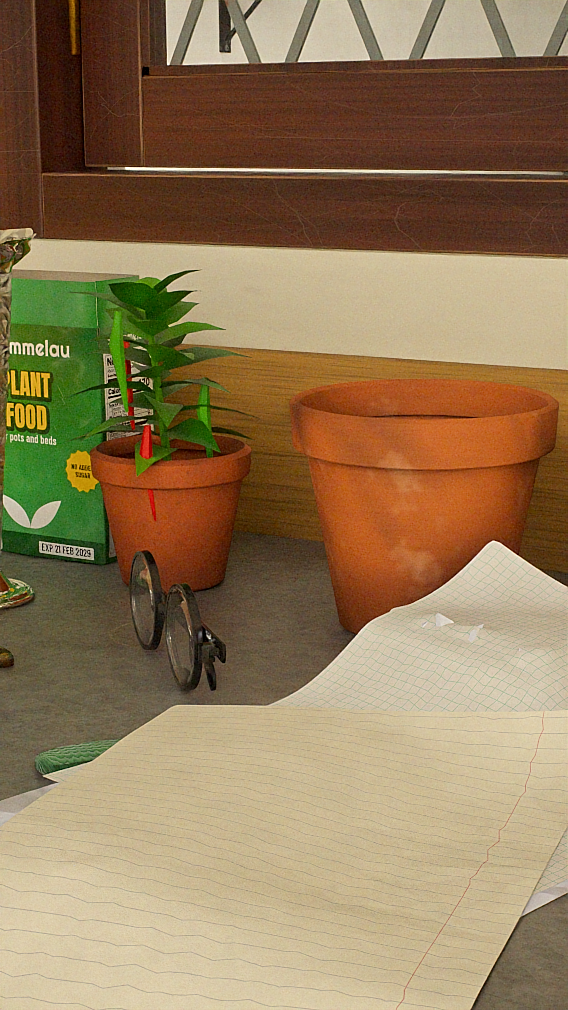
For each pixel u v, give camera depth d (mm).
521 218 1133
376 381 1054
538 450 947
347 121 1239
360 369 1174
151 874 656
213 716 826
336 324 1199
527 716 783
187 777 745
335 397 1038
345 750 776
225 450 1120
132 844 676
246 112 1278
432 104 1204
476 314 1145
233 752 771
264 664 940
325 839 696
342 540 970
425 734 791
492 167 1192
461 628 846
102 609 1048
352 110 1236
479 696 802
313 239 1212
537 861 685
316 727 801
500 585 900
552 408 957
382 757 772
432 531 942
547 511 1126
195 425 1061
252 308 1230
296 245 1220
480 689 805
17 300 1146
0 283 1017
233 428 1233
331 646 971
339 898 649
